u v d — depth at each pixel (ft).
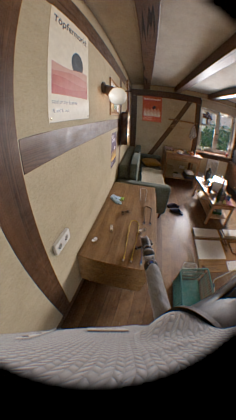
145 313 2.916
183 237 5.724
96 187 4.071
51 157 1.845
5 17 0.550
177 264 4.454
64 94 1.846
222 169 9.731
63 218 2.393
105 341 0.249
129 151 9.790
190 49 2.806
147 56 3.654
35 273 1.663
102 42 2.822
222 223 5.975
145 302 3.287
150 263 2.289
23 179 1.401
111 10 1.764
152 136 11.273
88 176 3.325
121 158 8.214
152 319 2.668
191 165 10.721
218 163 9.418
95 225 4.222
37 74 1.253
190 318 0.226
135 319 2.780
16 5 0.541
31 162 1.489
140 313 2.948
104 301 3.486
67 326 2.630
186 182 11.027
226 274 3.222
